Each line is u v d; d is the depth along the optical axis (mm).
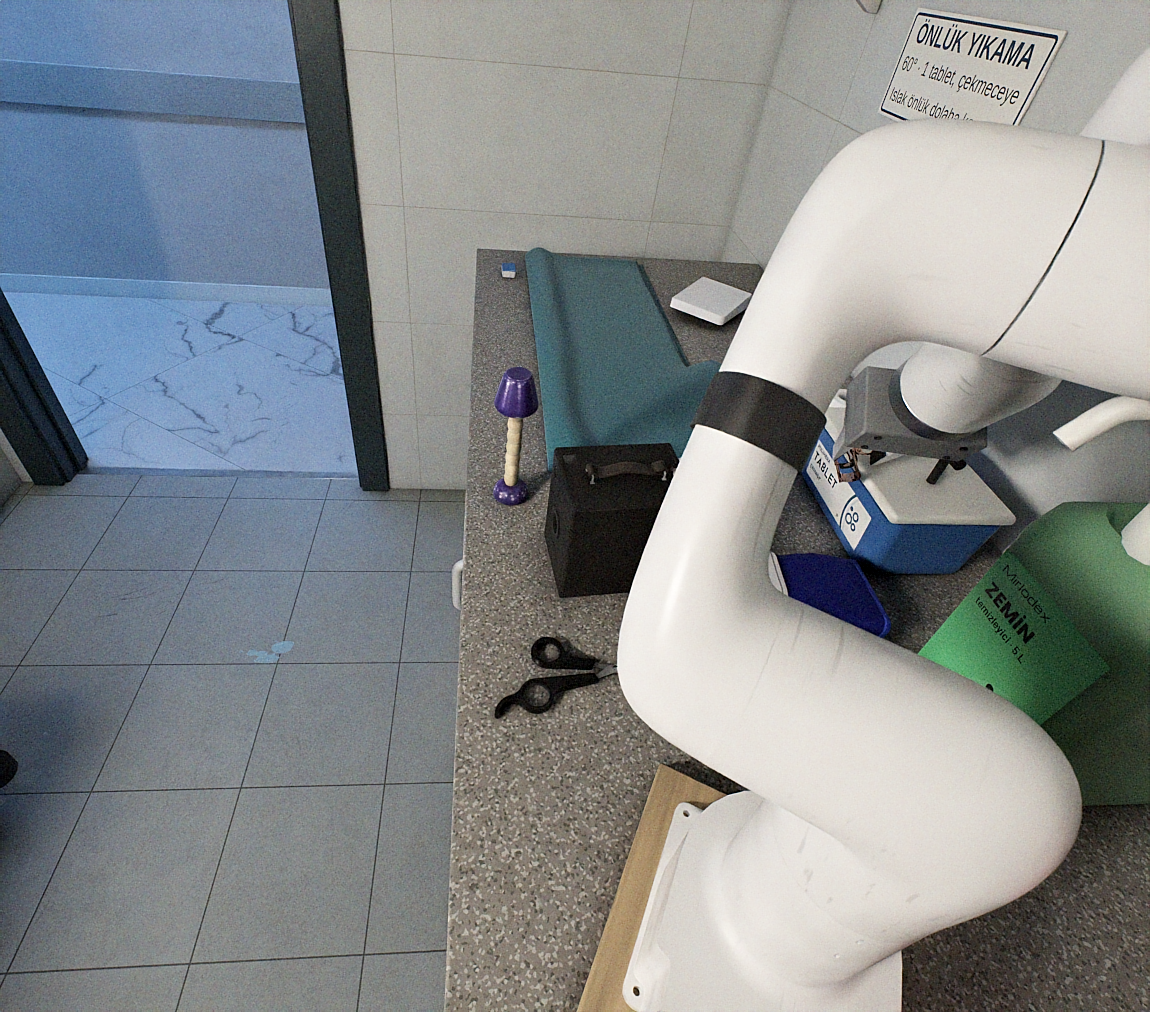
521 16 1234
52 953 1075
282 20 2250
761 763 231
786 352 231
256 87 2371
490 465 765
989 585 468
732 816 386
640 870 427
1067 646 406
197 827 1241
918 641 613
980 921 433
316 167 1375
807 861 265
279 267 2845
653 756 503
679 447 809
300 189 2631
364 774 1345
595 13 1238
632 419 848
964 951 419
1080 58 636
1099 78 616
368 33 1236
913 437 518
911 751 212
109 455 2052
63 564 1702
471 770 483
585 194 1466
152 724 1390
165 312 2804
